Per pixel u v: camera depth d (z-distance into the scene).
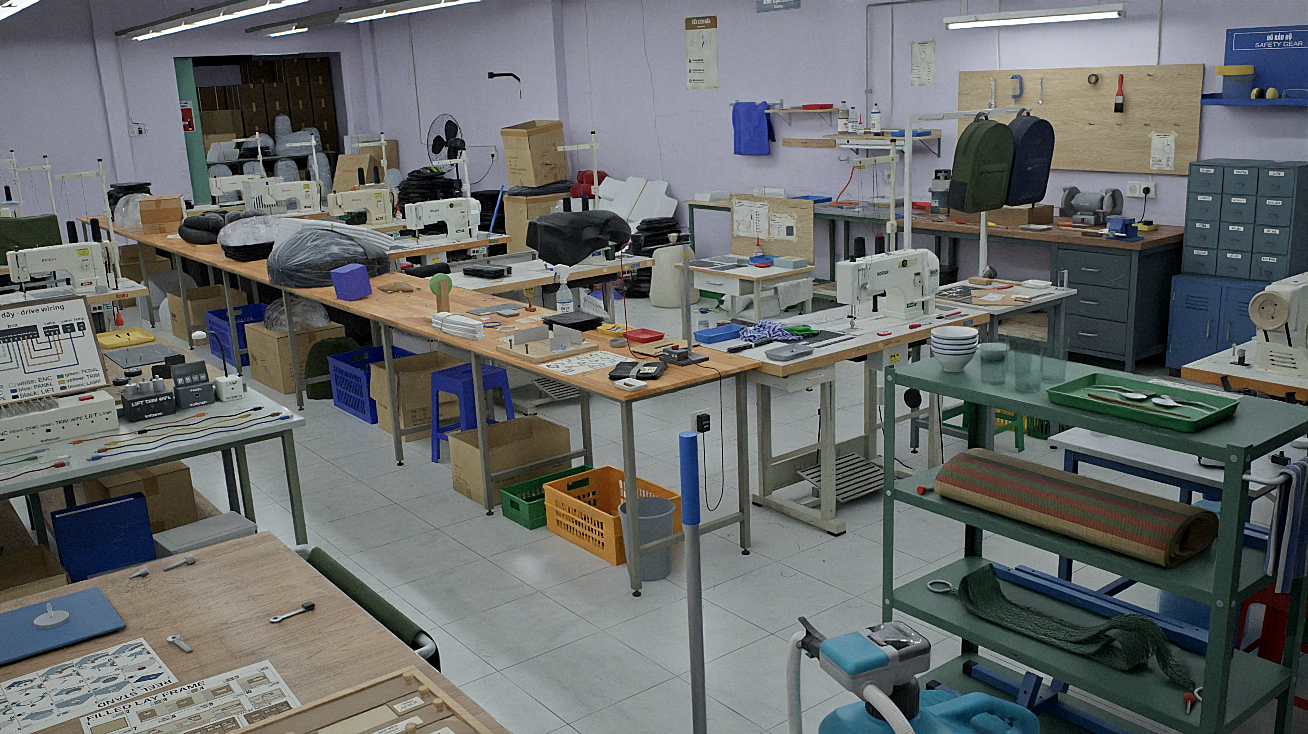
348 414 6.403
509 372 6.415
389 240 7.001
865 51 8.139
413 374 5.787
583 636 3.722
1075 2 6.767
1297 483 2.119
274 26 13.013
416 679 1.798
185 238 8.214
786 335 4.445
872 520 4.554
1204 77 6.240
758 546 4.360
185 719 1.738
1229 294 5.970
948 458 5.221
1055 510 2.524
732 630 3.713
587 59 10.887
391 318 5.169
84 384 3.548
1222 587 2.209
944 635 3.610
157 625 2.057
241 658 1.923
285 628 2.025
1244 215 5.902
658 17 9.916
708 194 9.045
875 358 4.398
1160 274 6.299
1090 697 3.213
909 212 5.025
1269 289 3.651
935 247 7.904
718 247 9.880
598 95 10.858
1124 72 6.572
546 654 3.616
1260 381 3.553
